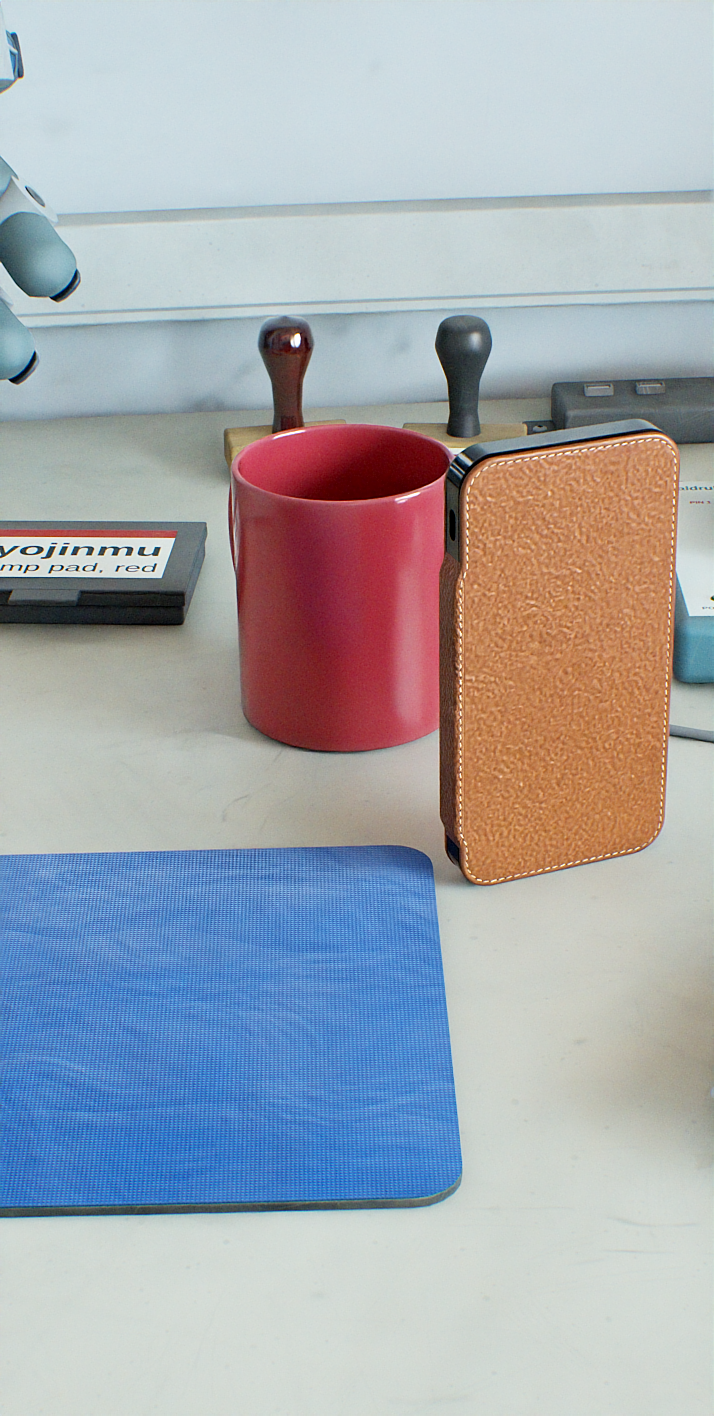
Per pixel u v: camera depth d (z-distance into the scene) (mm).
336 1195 653
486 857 797
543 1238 641
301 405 1126
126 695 936
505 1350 602
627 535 765
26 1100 695
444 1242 640
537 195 1200
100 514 1102
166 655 968
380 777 873
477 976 755
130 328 1217
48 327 1214
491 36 1163
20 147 1173
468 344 1098
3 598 990
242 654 901
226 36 1156
